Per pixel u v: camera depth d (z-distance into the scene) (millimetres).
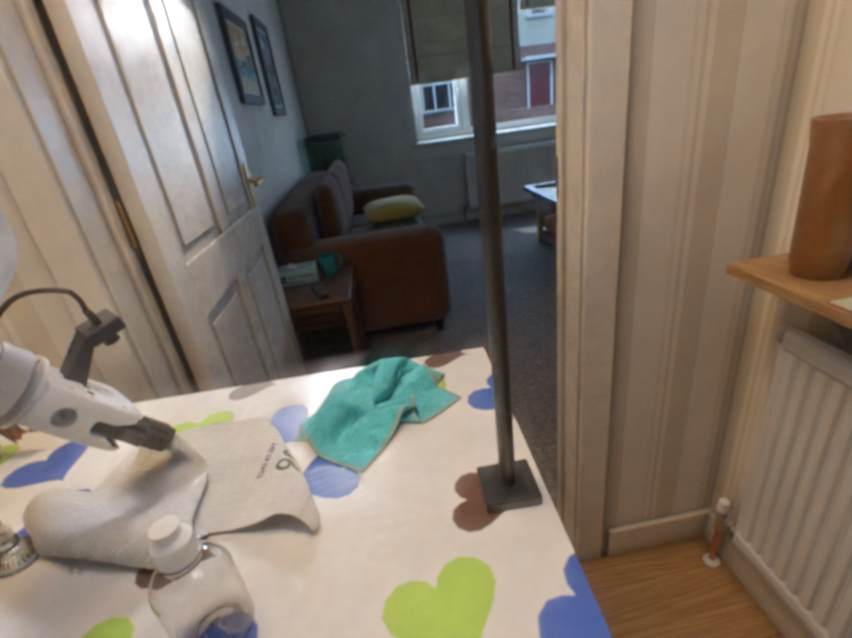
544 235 3878
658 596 1159
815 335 852
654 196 865
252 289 1485
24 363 425
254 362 1379
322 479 558
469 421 624
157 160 973
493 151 349
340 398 654
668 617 1110
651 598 1157
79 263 767
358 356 2049
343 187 2953
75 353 471
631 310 964
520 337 2477
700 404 1101
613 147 802
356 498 524
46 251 752
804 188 703
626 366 1024
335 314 2016
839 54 723
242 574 452
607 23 720
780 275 764
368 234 2386
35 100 693
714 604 1124
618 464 1149
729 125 827
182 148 1112
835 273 714
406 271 2433
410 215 3027
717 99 805
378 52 4184
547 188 3793
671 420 1110
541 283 3126
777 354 948
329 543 473
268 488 529
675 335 1006
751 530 1039
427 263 2430
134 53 947
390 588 420
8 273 381
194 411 731
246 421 666
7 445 706
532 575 415
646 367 1033
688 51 766
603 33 725
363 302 2475
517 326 2597
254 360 1382
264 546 479
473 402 662
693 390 1079
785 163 854
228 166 1441
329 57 4151
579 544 1237
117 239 840
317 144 4441
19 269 772
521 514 476
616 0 708
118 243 843
